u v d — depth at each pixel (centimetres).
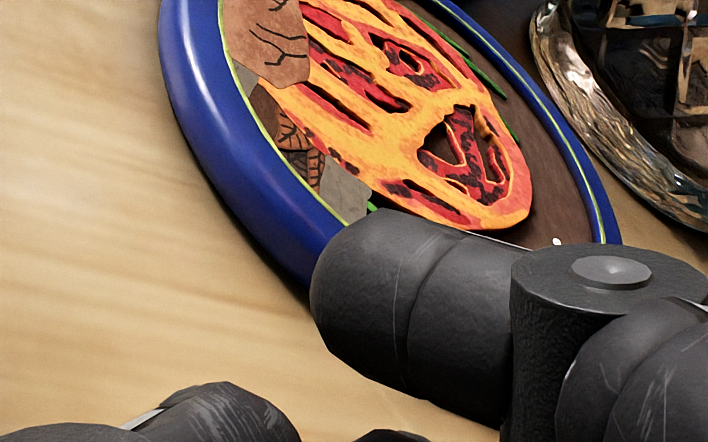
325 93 26.6
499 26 37.4
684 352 8.8
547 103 32.9
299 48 26.9
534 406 10.0
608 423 9.0
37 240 20.6
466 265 10.6
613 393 9.1
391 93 28.2
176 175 23.9
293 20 27.5
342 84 27.1
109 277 21.1
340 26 28.7
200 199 23.9
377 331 10.9
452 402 10.7
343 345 11.3
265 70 25.6
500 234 27.9
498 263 10.6
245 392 13.0
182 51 24.6
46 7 24.5
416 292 10.8
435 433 23.9
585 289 9.9
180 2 25.4
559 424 9.5
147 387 20.1
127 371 20.1
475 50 32.9
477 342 10.3
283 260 23.6
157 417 12.4
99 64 24.5
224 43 25.2
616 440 8.9
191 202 23.6
